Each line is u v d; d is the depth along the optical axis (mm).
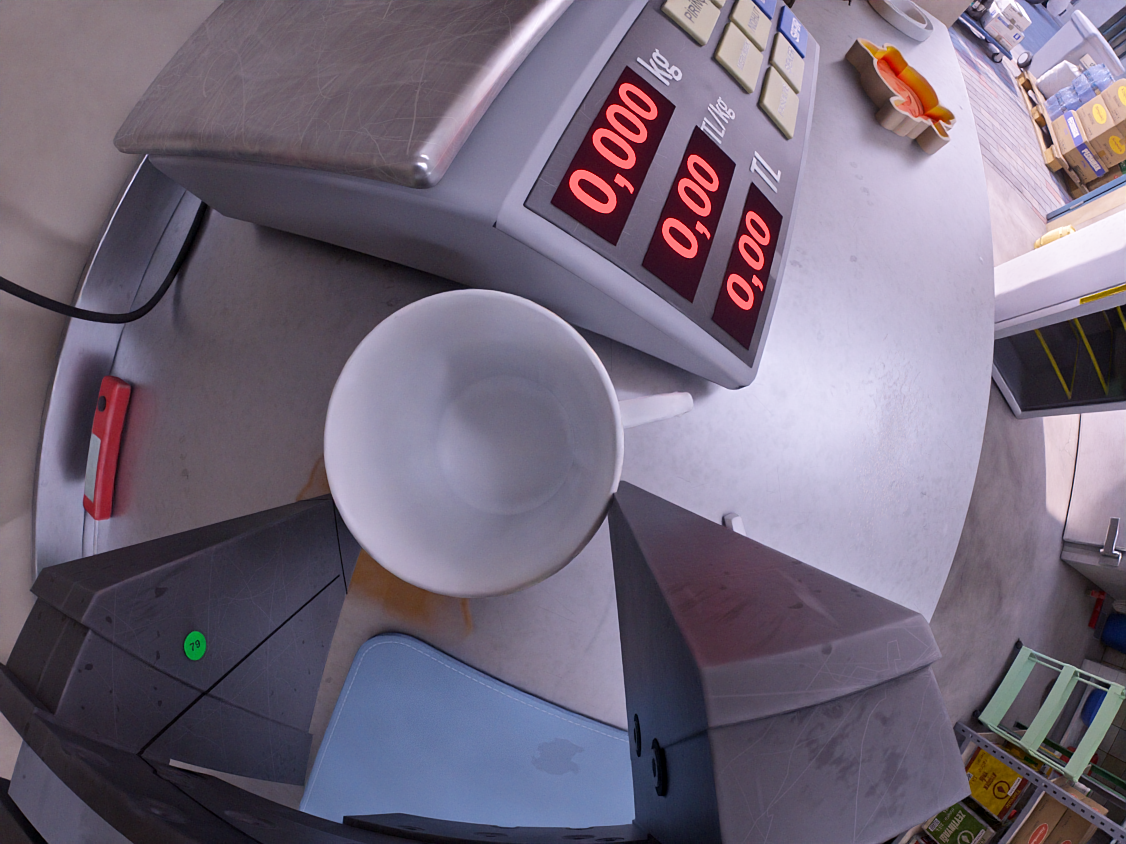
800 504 191
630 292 129
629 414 111
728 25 131
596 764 178
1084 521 911
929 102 196
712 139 136
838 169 202
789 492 191
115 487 188
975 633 1011
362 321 194
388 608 187
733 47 133
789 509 190
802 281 197
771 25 150
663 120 124
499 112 107
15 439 120
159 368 192
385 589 187
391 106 84
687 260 136
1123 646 782
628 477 191
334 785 175
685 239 135
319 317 194
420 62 85
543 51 108
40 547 140
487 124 106
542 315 104
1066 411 784
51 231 110
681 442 192
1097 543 803
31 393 129
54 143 83
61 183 102
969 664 1003
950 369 195
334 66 85
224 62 86
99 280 157
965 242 201
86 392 173
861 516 190
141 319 194
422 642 184
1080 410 720
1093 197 755
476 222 111
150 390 192
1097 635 992
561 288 141
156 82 87
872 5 216
